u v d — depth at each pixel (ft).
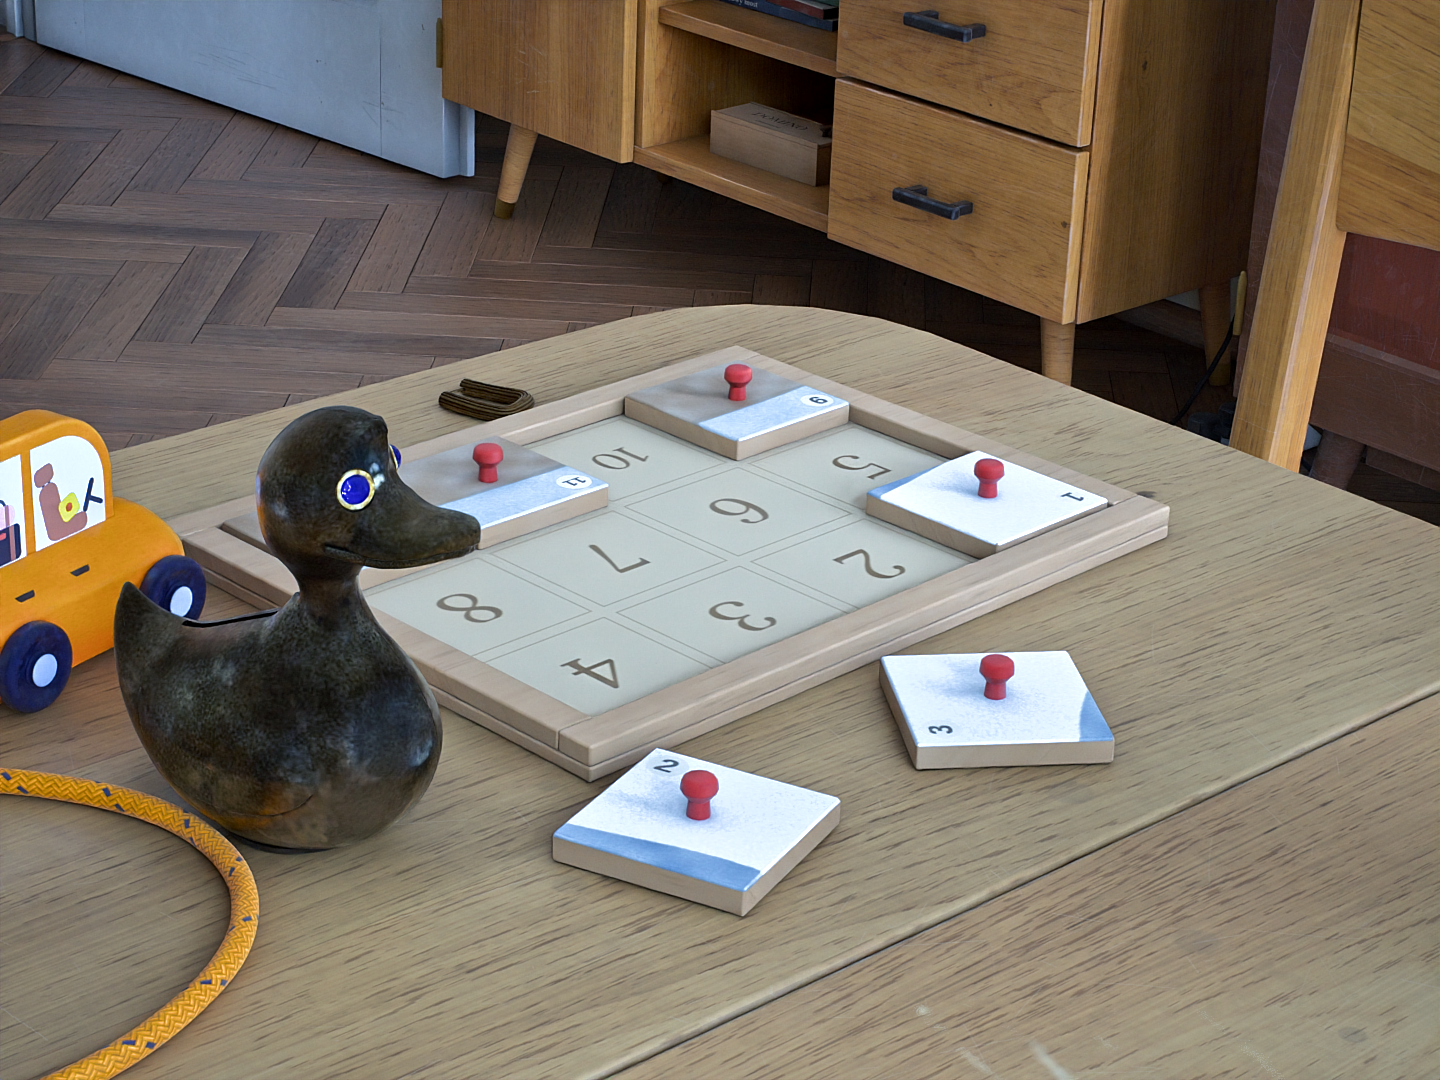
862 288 11.822
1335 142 4.791
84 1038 2.433
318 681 2.640
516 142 12.286
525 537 3.344
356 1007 2.489
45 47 14.683
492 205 12.629
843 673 3.090
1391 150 4.767
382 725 2.649
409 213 12.484
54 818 2.761
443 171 12.853
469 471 3.439
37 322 11.119
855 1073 2.426
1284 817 2.847
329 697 2.638
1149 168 10.026
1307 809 2.863
